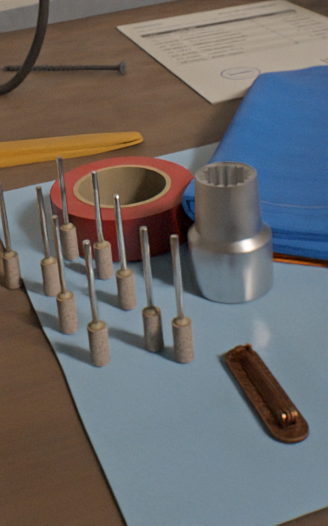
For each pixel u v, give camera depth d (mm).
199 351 273
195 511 211
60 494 224
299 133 401
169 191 344
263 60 558
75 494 223
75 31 699
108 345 271
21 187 415
